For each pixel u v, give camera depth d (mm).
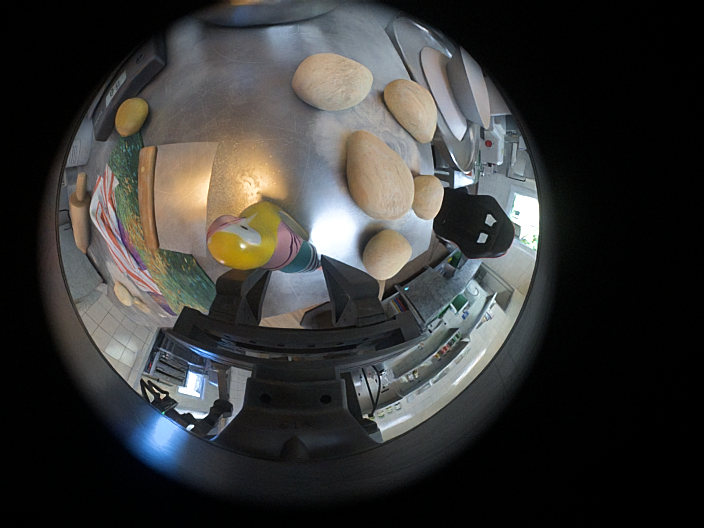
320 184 131
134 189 74
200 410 1449
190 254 150
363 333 53
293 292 209
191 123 64
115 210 68
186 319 52
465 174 223
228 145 94
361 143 81
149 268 149
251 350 67
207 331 56
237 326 56
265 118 84
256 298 104
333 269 105
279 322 438
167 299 198
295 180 126
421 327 944
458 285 986
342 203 144
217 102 59
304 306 233
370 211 118
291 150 108
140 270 145
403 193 92
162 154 66
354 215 153
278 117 85
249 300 102
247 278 78
